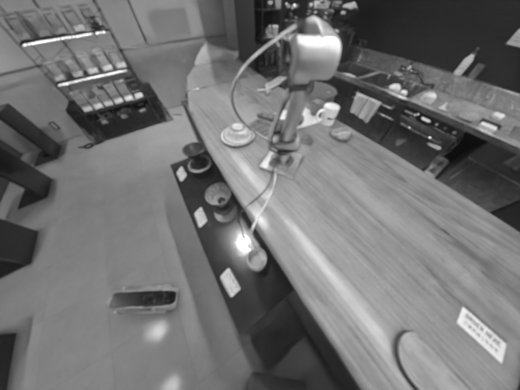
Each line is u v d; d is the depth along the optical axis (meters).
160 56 2.369
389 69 1.700
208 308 1.116
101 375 0.899
